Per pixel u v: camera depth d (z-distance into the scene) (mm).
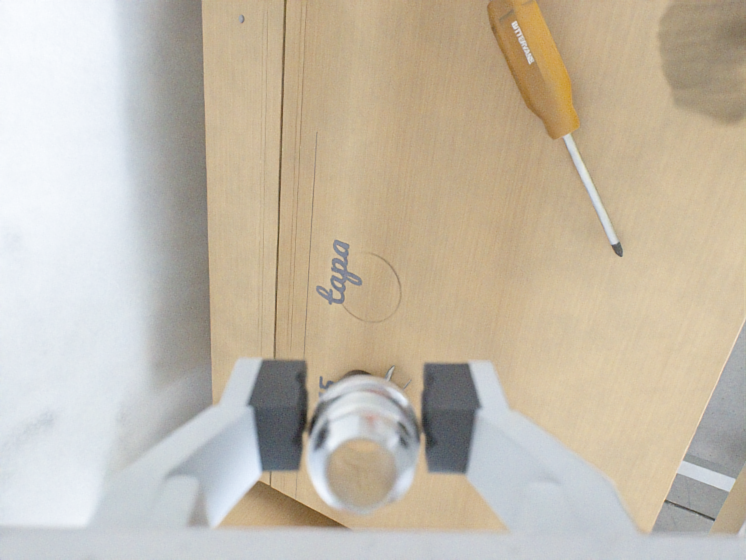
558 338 390
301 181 461
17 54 459
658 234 335
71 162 532
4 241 491
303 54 421
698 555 55
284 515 678
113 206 592
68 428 616
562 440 414
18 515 584
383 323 465
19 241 504
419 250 425
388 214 428
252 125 469
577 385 394
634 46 310
